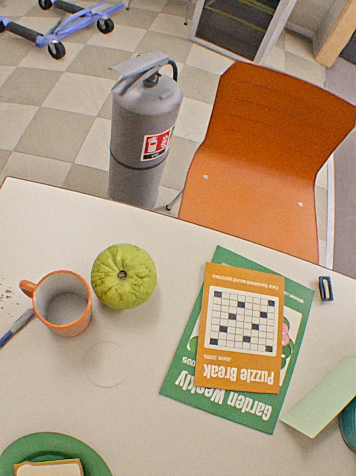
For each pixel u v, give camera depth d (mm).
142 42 1797
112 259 526
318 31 2045
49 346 552
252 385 576
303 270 658
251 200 1027
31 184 623
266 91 804
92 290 587
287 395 588
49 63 1653
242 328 599
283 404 582
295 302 632
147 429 541
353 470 565
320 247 1556
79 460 489
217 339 588
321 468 559
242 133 950
